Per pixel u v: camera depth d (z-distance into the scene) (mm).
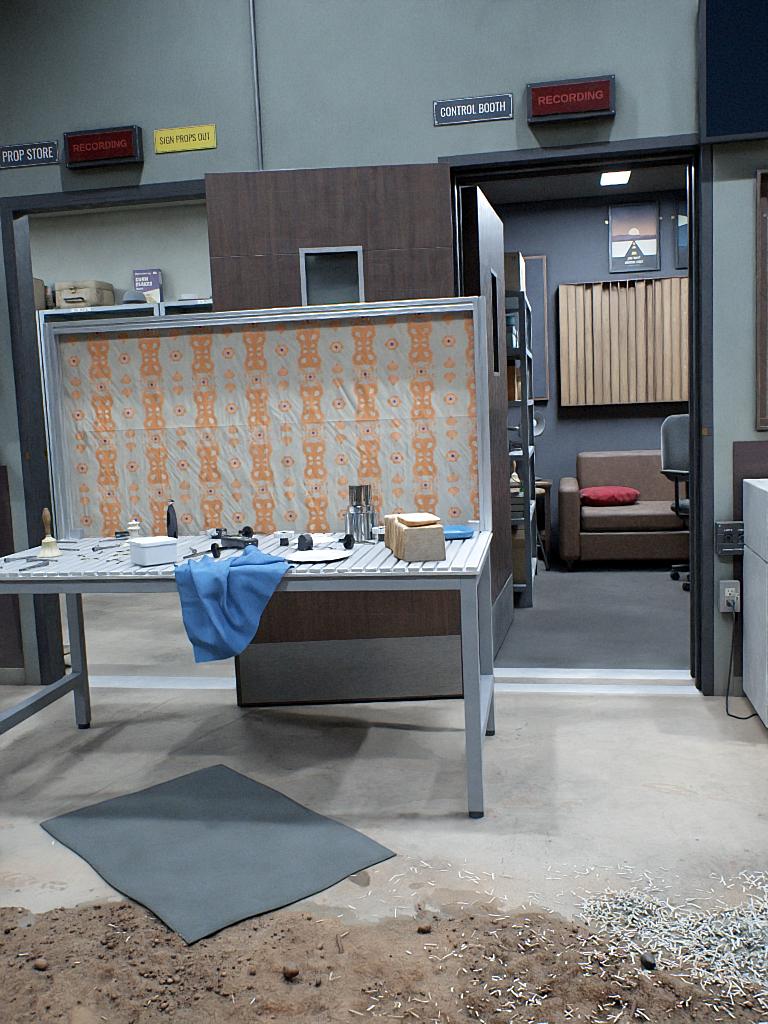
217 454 3446
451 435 3297
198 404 3435
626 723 3417
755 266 3464
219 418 3428
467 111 3585
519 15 3513
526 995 1853
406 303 3230
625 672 4023
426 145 3632
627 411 7036
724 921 2092
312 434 3379
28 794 3007
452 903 2244
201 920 2183
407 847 2538
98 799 2944
